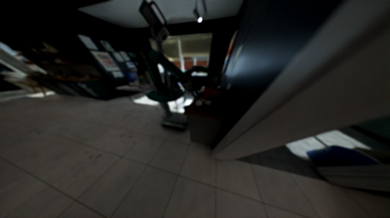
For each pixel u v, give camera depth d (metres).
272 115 0.240
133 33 2.589
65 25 1.572
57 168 0.880
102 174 0.833
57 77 2.358
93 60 2.024
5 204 0.650
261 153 1.043
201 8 1.609
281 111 0.222
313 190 0.732
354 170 0.667
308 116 0.214
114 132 1.362
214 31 2.122
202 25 2.088
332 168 0.775
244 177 0.816
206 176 0.822
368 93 0.146
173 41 2.583
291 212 0.621
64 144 1.149
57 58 1.951
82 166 0.899
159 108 2.149
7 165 0.904
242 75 0.565
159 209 0.631
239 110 0.475
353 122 0.224
